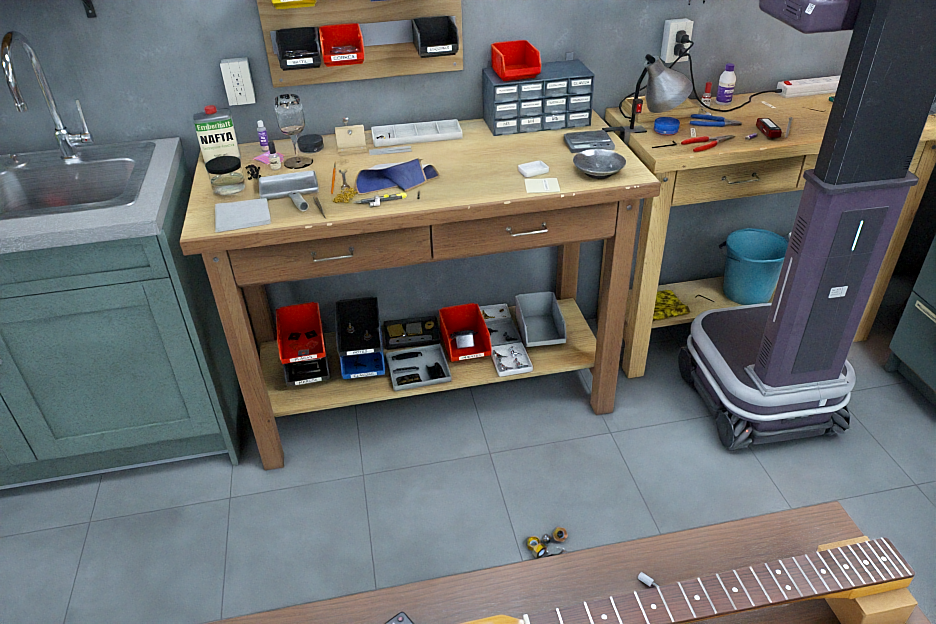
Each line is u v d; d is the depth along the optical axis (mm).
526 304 2524
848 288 1927
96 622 1878
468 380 2310
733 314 2431
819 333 2010
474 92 2210
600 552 1019
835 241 1824
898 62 1577
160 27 1935
